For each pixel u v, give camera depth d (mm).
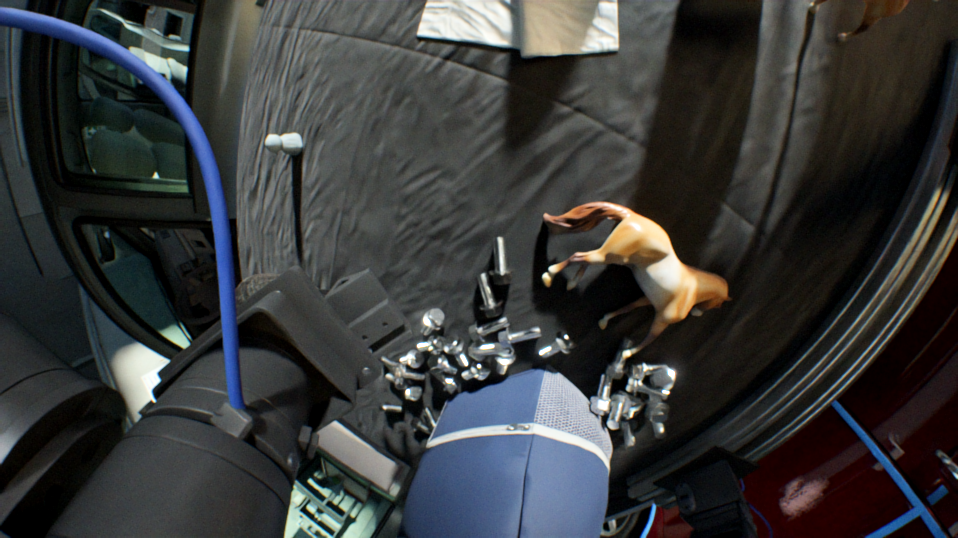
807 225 175
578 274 270
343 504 2680
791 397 190
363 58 286
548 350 309
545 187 269
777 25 128
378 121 308
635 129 221
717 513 187
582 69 219
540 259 295
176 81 936
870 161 120
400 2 247
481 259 320
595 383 321
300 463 2562
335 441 790
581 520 162
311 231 415
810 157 156
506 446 234
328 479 1445
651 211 239
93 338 1778
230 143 487
